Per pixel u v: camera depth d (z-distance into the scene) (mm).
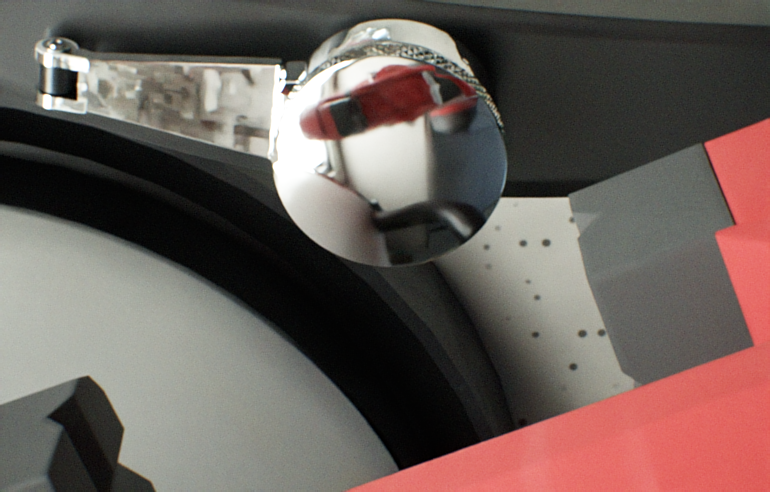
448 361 300
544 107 199
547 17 195
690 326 121
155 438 252
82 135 286
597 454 82
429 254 191
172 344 267
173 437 254
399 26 189
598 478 80
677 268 120
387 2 195
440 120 183
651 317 121
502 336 323
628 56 196
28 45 198
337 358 294
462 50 190
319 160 185
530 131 200
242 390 269
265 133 195
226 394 266
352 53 184
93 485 133
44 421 133
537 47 196
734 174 125
